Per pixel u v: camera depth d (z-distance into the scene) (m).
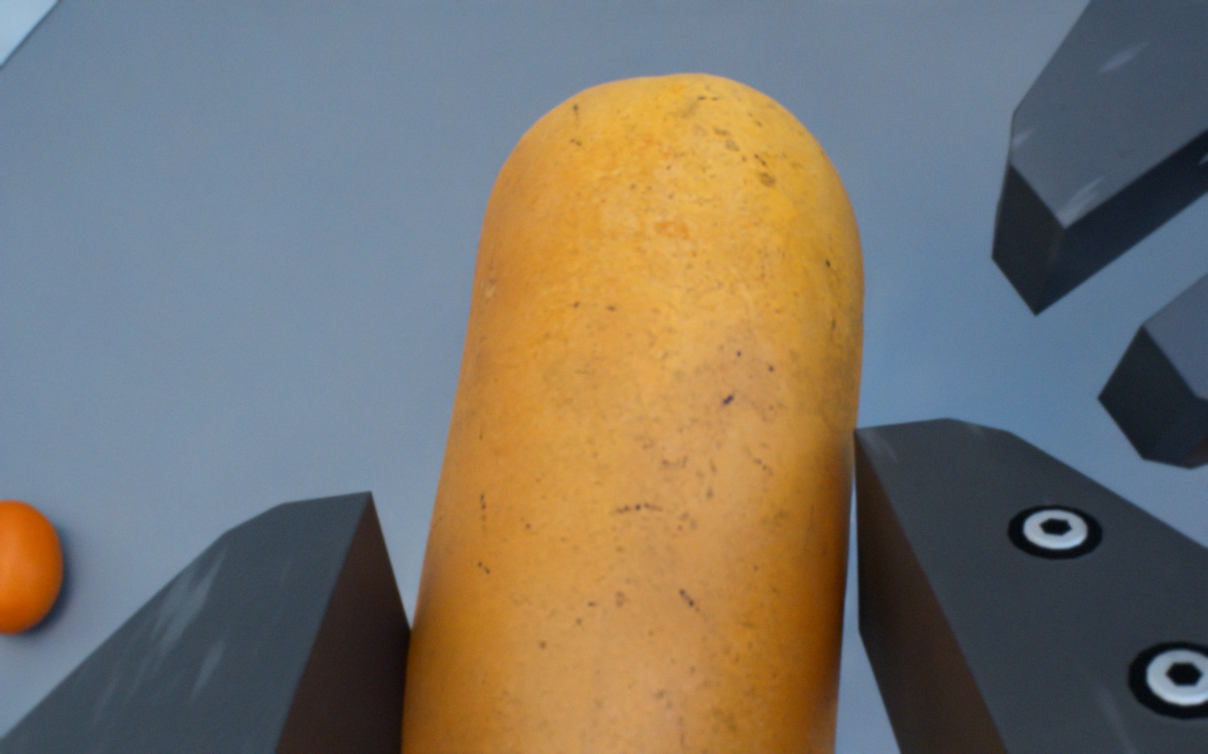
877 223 0.404
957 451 0.094
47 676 0.348
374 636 0.097
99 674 0.078
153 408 0.390
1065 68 0.110
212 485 0.376
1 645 0.353
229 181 0.431
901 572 0.086
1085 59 0.109
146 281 0.414
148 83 0.461
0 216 0.436
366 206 0.421
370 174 0.427
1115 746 0.056
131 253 0.420
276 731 0.070
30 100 0.466
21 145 0.453
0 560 0.329
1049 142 0.107
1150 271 0.390
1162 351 0.097
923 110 0.426
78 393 0.395
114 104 0.457
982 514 0.084
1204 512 0.349
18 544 0.334
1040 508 0.083
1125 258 0.393
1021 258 0.120
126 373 0.397
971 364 0.378
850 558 0.353
